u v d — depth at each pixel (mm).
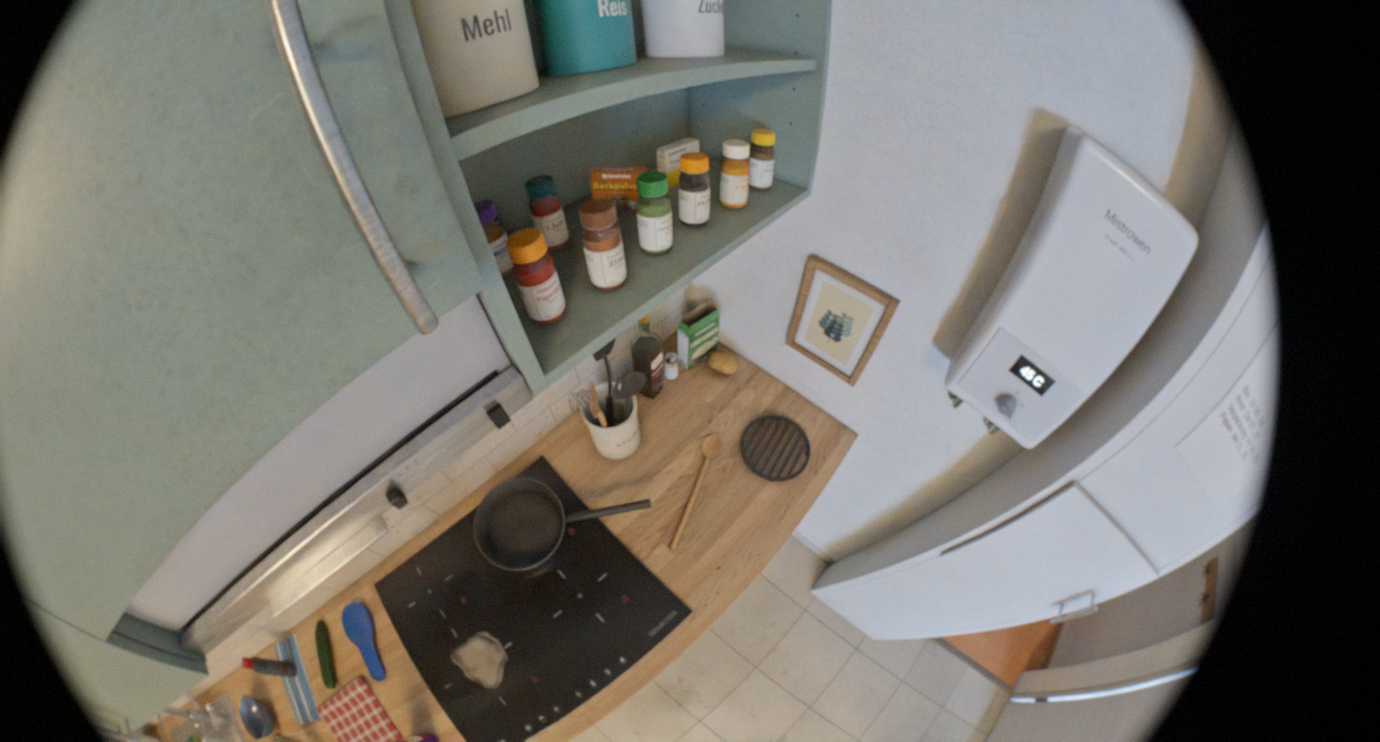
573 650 589
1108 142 129
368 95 118
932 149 375
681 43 347
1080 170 161
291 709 382
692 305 1104
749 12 422
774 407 927
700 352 1014
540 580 695
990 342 373
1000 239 355
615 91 251
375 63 110
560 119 237
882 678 923
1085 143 139
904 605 770
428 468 305
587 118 527
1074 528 248
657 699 1066
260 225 110
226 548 175
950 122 327
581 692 525
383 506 284
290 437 207
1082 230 190
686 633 600
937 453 648
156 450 89
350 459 260
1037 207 267
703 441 890
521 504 813
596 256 395
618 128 578
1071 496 253
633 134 607
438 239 187
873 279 595
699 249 474
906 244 503
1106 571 172
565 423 966
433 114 167
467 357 306
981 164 324
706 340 994
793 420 894
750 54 404
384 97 124
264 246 116
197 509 118
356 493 262
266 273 122
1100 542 194
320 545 242
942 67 284
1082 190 169
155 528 87
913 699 796
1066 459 281
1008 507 389
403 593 666
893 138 416
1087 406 272
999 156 293
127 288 59
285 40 58
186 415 105
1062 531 271
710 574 678
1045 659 564
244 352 127
